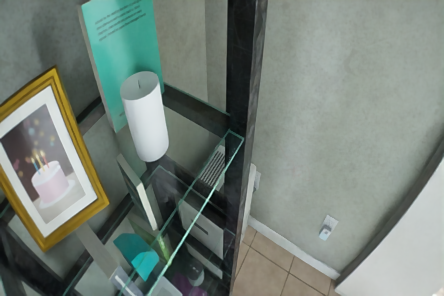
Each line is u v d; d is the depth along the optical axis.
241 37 0.326
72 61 0.447
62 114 0.253
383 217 0.827
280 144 0.999
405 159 0.646
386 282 0.895
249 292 1.257
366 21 0.534
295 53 0.737
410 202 0.649
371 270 0.925
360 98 0.667
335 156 0.848
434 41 0.412
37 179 0.256
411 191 0.664
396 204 0.753
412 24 0.441
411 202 0.646
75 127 0.269
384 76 0.576
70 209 0.306
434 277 0.671
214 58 0.965
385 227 0.823
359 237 0.975
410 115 0.568
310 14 0.633
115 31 0.355
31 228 0.259
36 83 0.214
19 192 0.239
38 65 0.368
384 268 0.862
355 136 0.747
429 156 0.571
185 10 0.755
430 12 0.384
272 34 0.751
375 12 0.502
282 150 1.010
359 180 0.826
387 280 0.884
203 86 1.053
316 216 1.093
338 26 0.598
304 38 0.689
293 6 0.652
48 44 0.375
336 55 0.649
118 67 0.391
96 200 0.330
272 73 0.837
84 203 0.320
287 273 1.315
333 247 1.132
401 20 0.460
